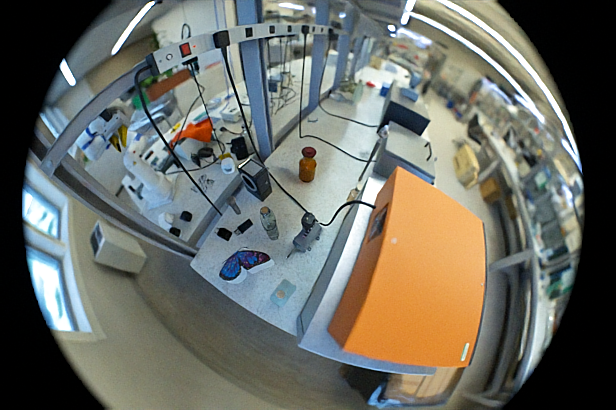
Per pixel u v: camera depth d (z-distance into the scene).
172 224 0.538
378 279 0.169
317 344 0.210
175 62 0.147
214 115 0.935
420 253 0.184
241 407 0.477
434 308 0.146
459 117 3.446
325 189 0.660
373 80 1.526
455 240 0.194
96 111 0.080
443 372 0.437
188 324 0.947
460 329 0.123
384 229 0.210
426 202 0.226
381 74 1.778
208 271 0.477
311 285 0.483
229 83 2.634
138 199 0.589
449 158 2.214
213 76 2.184
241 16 0.228
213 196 0.619
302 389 0.769
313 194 0.645
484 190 1.800
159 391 0.250
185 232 0.536
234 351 0.899
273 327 1.035
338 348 0.207
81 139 0.164
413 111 0.645
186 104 2.045
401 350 0.124
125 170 1.482
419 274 0.170
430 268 0.174
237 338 0.959
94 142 0.232
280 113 0.934
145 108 0.168
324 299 0.249
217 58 2.323
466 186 1.829
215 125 0.739
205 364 0.739
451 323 0.131
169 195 0.598
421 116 0.639
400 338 0.132
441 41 2.938
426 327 0.135
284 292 0.309
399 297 0.157
